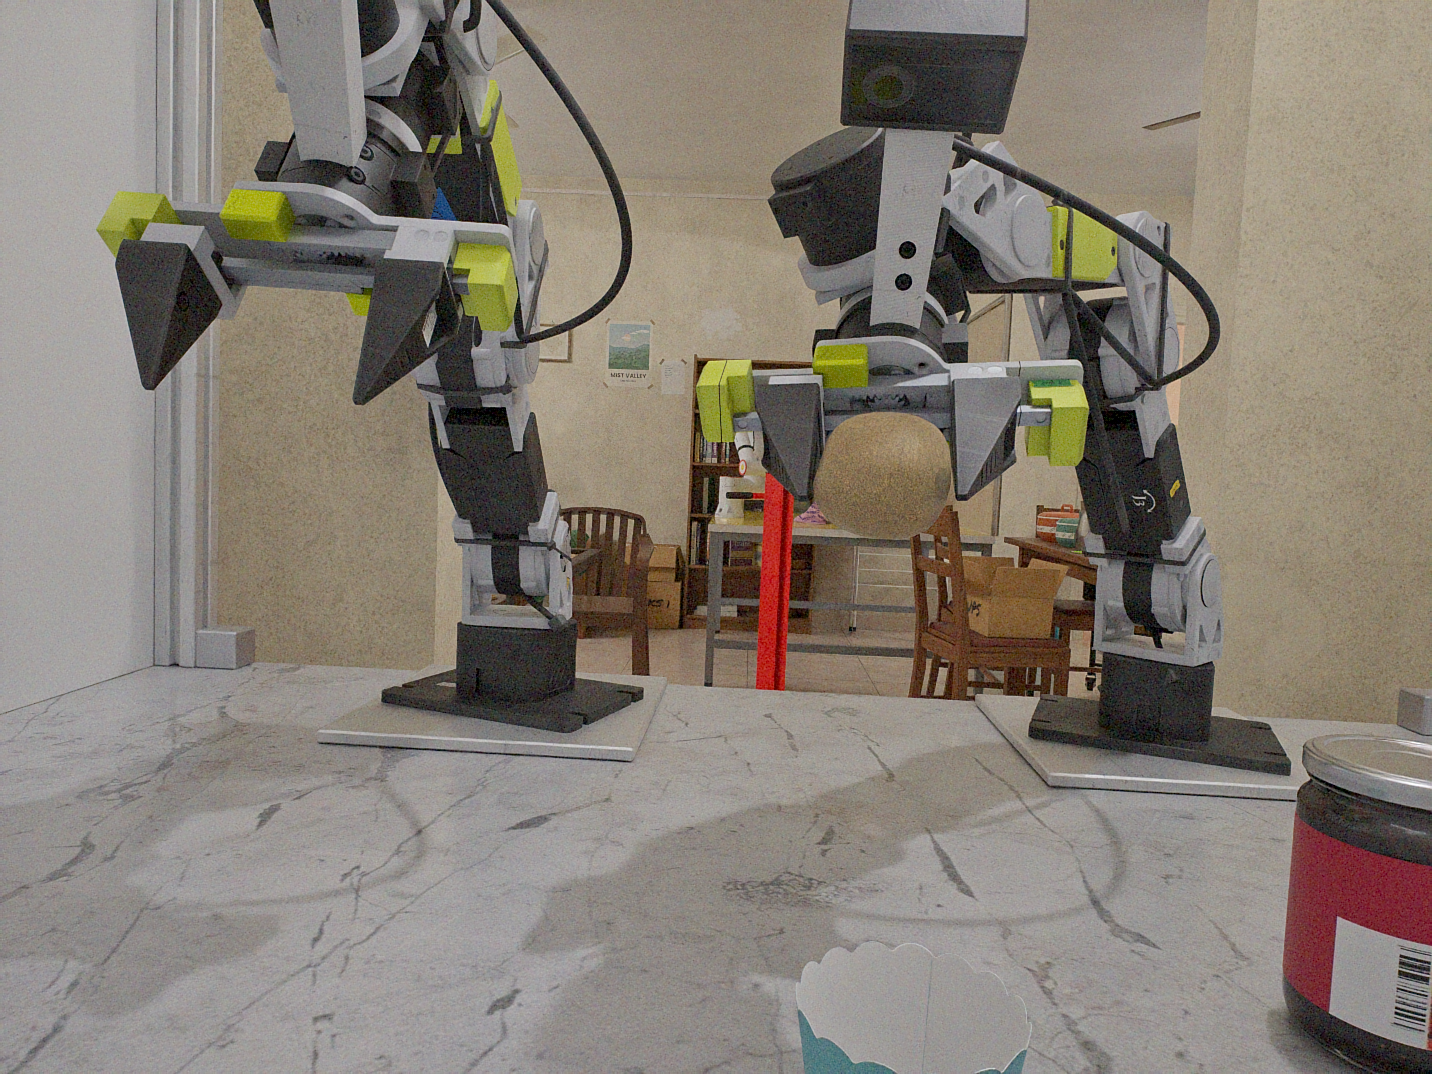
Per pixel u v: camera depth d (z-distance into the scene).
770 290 5.965
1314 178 1.289
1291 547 1.321
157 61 0.858
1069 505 3.980
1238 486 1.318
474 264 0.395
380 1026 0.347
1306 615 1.326
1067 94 4.381
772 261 5.953
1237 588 1.327
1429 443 1.305
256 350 1.359
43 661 0.756
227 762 0.629
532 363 0.623
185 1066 0.320
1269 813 0.617
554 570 0.745
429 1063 0.327
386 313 0.362
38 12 0.721
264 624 1.383
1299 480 1.315
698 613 5.850
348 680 0.870
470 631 0.752
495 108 0.534
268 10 0.367
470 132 0.524
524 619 0.751
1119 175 5.496
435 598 1.371
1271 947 0.436
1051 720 0.758
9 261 0.704
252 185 0.385
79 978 0.369
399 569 1.371
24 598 0.734
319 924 0.419
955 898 0.472
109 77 0.800
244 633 0.905
